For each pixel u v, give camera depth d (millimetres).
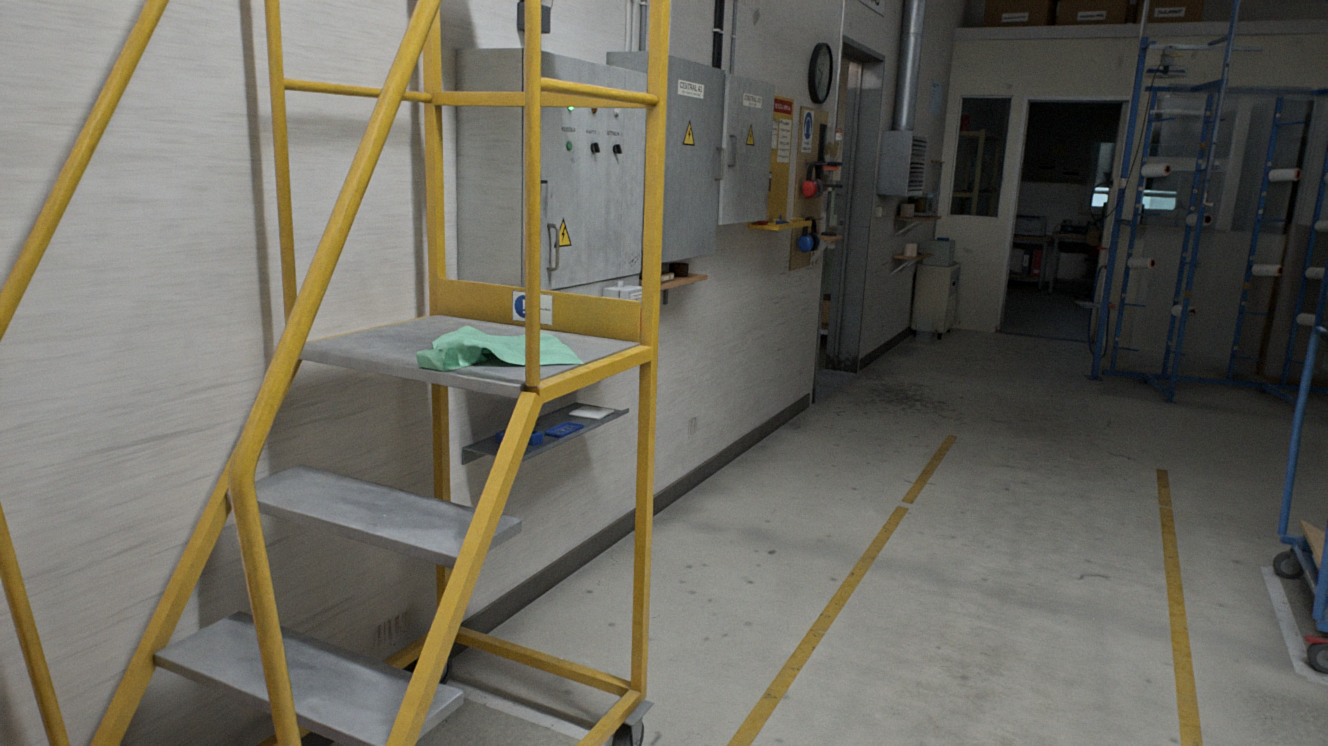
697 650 2633
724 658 2596
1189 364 7076
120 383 1582
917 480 4158
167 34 1573
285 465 1932
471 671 2478
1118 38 7309
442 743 2172
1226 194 7172
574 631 2710
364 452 2137
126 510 1624
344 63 1928
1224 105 10397
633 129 2629
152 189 1586
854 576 3152
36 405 1461
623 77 2539
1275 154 8987
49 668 1538
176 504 1712
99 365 1544
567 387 1646
